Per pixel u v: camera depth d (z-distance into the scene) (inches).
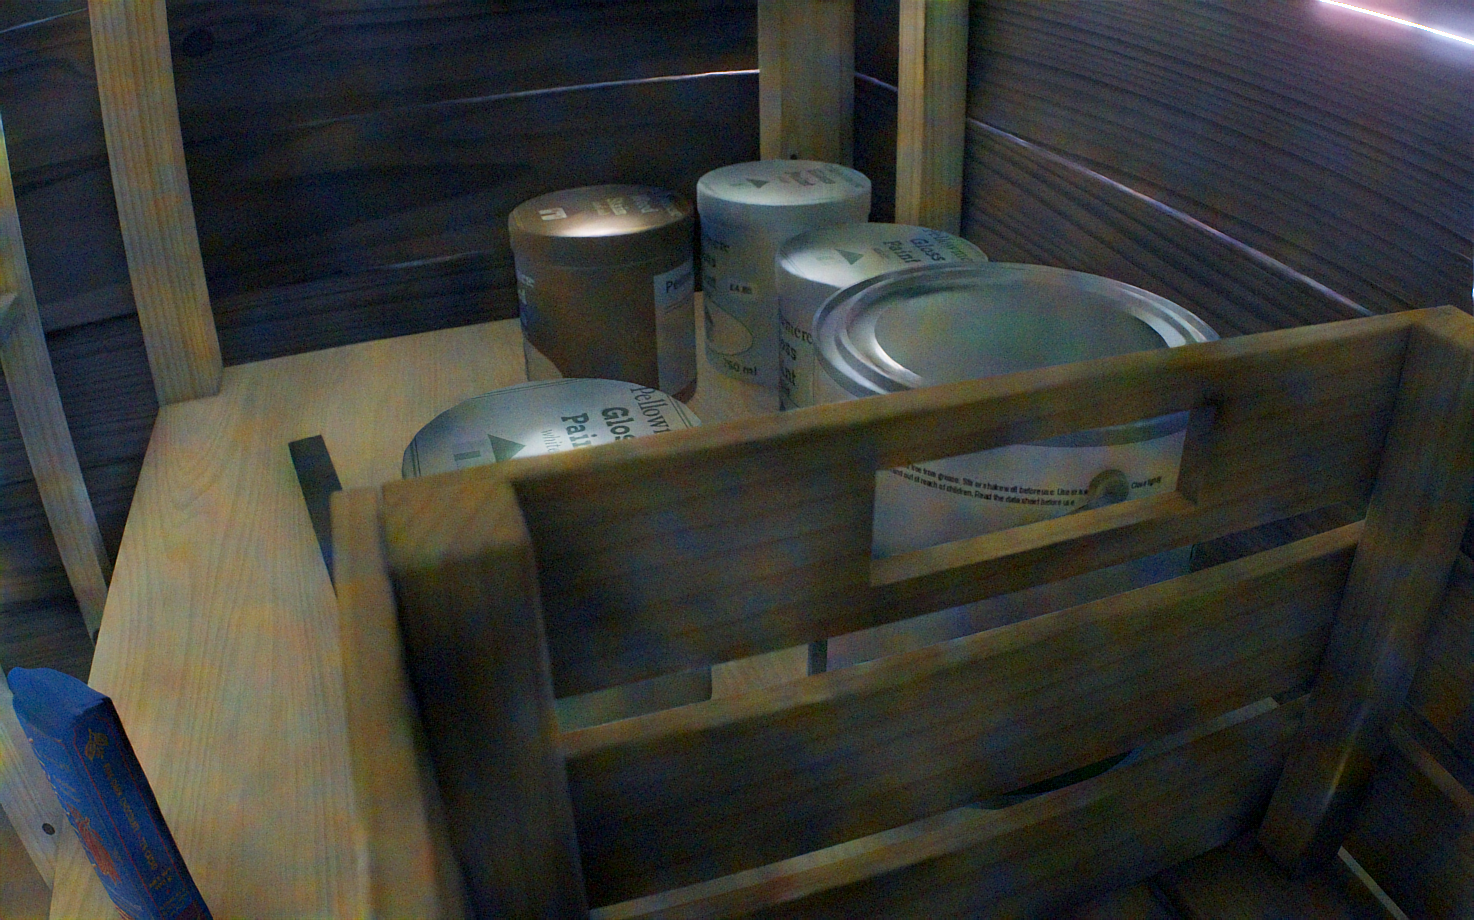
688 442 8.39
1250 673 12.18
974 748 11.01
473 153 31.36
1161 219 20.36
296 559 21.91
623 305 25.01
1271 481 10.70
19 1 24.58
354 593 6.78
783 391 23.61
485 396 17.23
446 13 29.16
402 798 5.27
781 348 23.34
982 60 25.37
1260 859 13.96
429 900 4.71
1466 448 10.28
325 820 15.78
